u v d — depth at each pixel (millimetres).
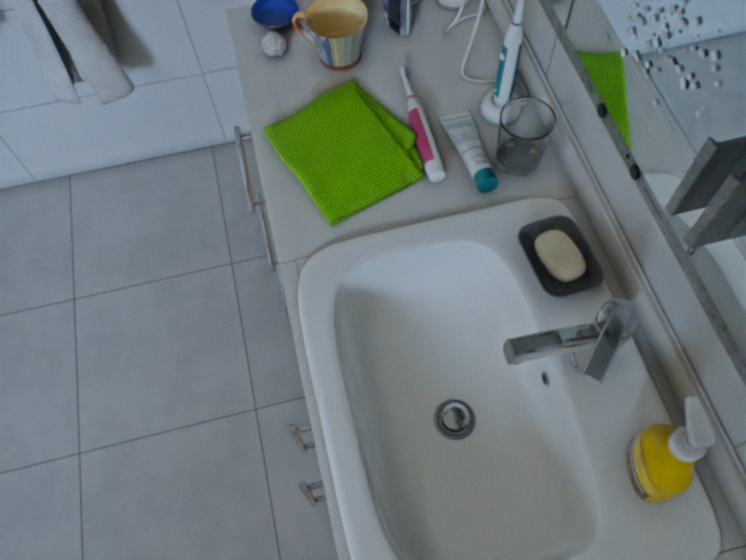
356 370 996
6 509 1649
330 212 997
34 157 2026
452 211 1004
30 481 1678
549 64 1031
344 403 860
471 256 996
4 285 1944
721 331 497
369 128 1068
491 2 1184
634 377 864
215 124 2086
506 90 1032
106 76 1611
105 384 1792
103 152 2075
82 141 2016
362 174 1026
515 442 955
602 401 850
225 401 1759
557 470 912
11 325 1883
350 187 1015
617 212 922
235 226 2016
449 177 1033
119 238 2008
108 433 1729
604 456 818
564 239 922
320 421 858
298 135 1066
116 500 1650
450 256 1000
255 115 1104
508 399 983
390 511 899
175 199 2070
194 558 1582
